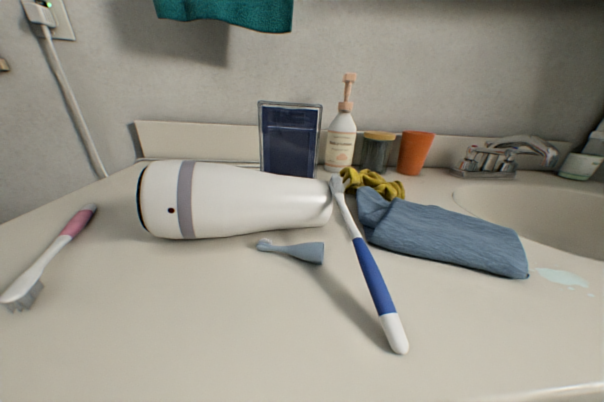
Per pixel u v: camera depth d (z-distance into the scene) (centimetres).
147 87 48.3
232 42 46.2
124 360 13.4
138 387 12.2
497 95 57.4
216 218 21.2
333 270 21.7
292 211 24.2
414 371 13.7
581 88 58.9
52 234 24.3
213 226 21.6
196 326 15.6
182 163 21.3
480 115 59.4
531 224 55.6
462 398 12.6
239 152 55.0
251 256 22.9
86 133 49.1
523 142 46.8
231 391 12.3
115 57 45.3
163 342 14.5
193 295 18.0
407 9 46.8
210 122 53.0
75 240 23.6
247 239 25.6
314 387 12.7
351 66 50.7
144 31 43.9
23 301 15.4
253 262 22.0
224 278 19.9
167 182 19.6
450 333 16.2
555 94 58.9
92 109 49.1
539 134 64.0
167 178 19.7
